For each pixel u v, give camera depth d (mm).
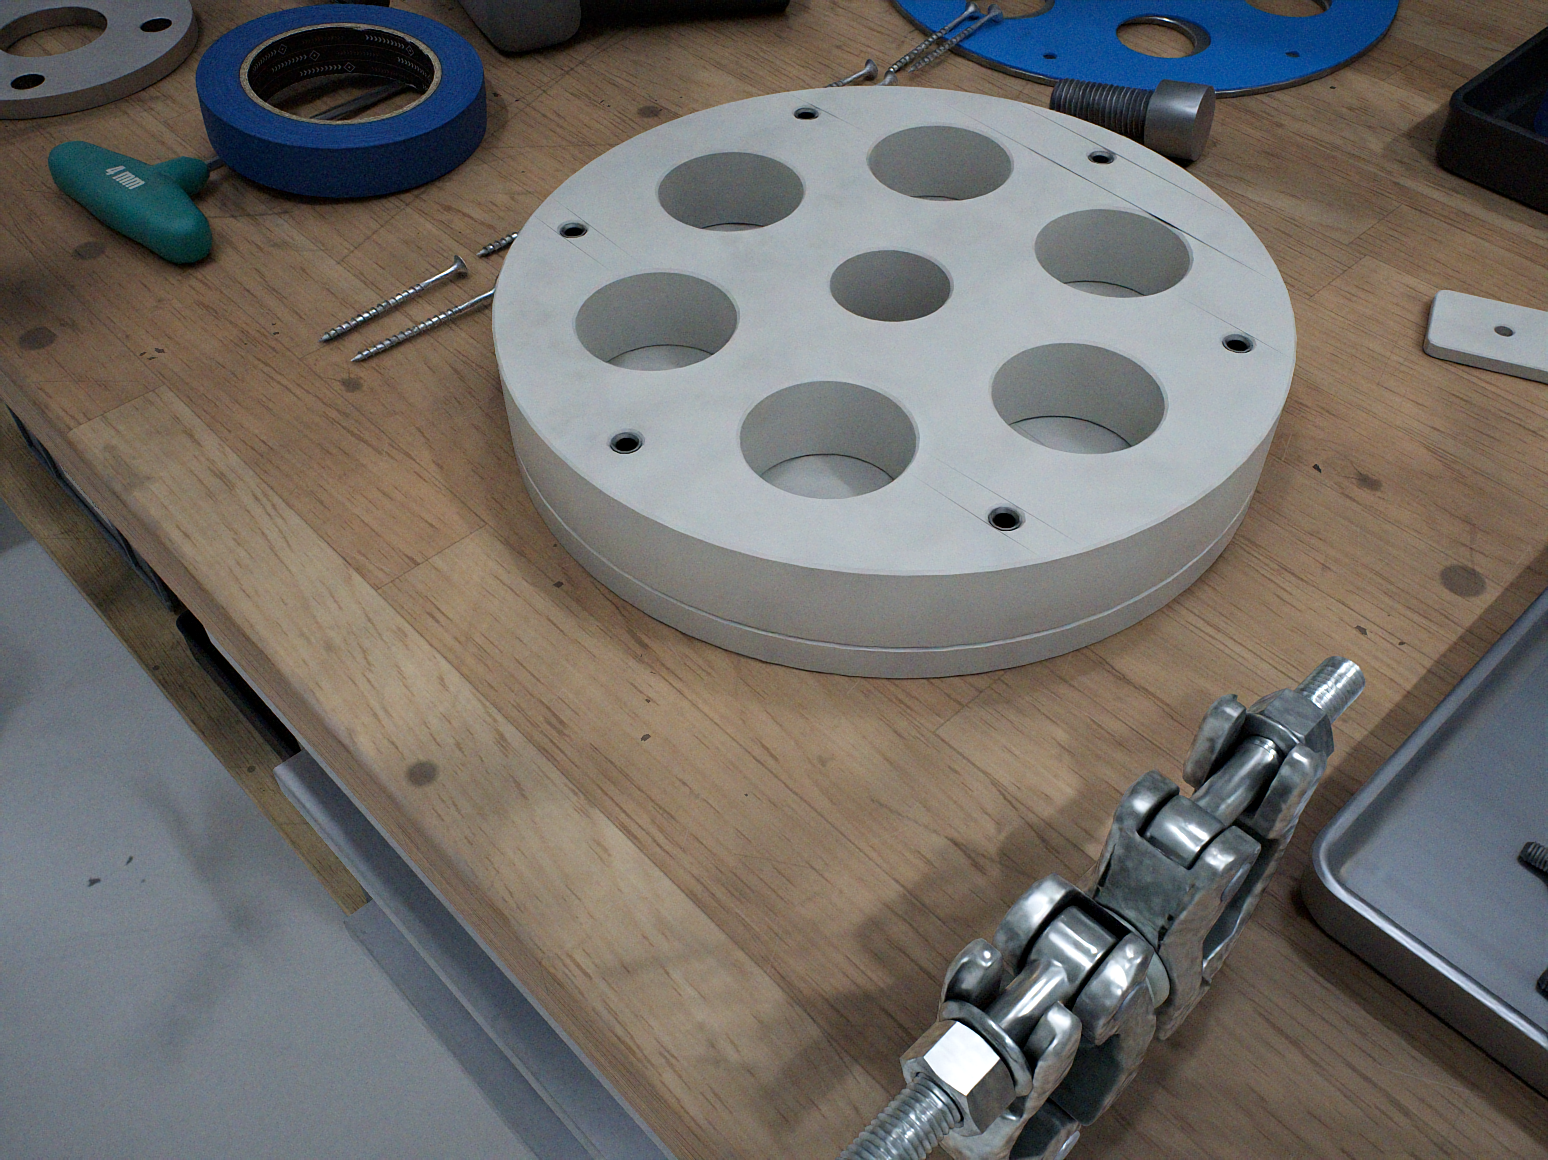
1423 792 378
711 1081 330
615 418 418
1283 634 421
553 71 652
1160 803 290
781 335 445
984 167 535
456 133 585
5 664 1524
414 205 577
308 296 536
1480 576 437
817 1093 328
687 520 390
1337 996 343
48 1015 1253
